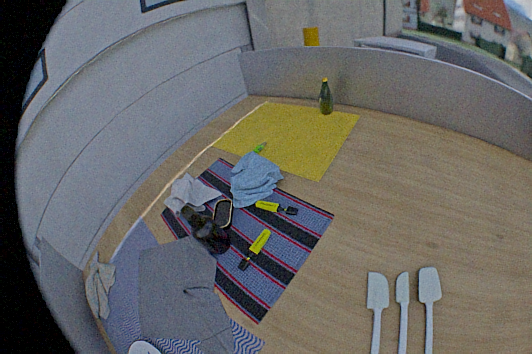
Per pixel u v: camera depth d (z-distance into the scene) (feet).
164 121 3.371
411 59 2.194
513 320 0.609
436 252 1.330
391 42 4.084
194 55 3.436
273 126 2.896
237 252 1.481
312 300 1.189
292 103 3.452
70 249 1.039
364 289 1.217
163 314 0.959
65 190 1.117
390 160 2.166
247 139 2.709
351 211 1.729
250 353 0.864
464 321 0.837
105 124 1.959
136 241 1.492
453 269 1.186
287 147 2.478
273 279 1.311
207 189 2.028
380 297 1.129
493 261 1.112
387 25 19.285
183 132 3.970
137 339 0.646
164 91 3.107
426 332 0.864
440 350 0.728
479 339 0.659
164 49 2.639
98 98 1.618
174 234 1.597
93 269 0.881
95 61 1.201
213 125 3.203
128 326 0.708
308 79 3.217
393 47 3.832
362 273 1.310
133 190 2.922
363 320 1.044
